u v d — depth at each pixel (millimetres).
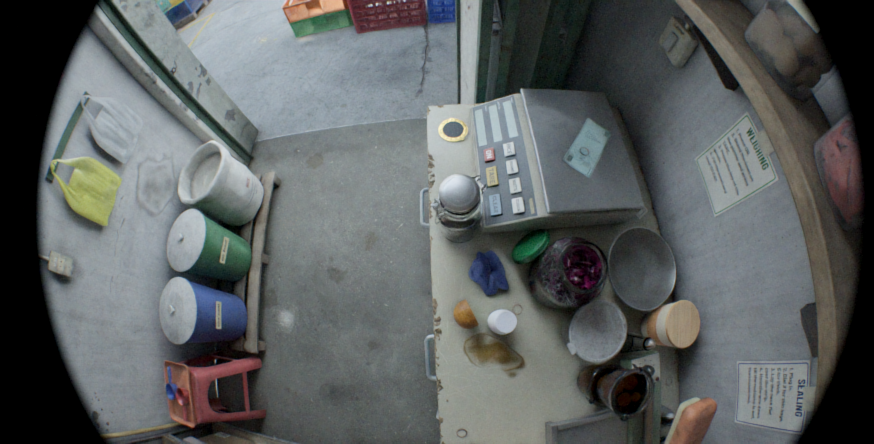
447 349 514
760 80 142
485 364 502
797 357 181
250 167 1679
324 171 1639
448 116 695
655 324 444
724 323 361
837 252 86
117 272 693
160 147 980
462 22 877
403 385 1234
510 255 574
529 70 800
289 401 1188
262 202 1490
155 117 917
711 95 368
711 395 352
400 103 1798
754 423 221
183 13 2628
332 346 1299
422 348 1297
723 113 349
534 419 459
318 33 2168
